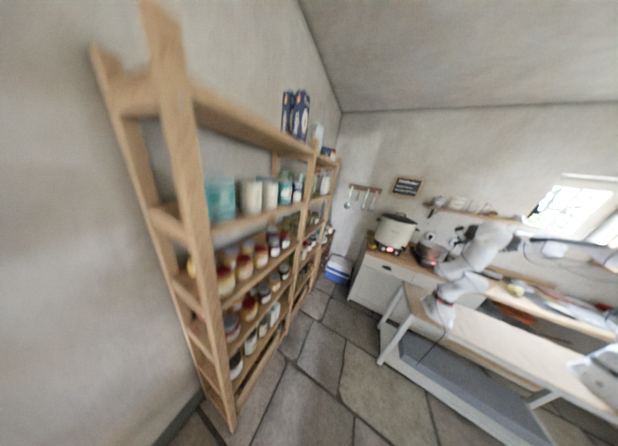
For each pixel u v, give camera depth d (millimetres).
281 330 1238
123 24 290
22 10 214
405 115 1432
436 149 1394
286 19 633
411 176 1547
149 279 458
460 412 934
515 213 1268
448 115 1294
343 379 1078
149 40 174
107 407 457
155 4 161
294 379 1037
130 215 378
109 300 389
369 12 658
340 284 2040
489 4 568
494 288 1153
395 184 1629
